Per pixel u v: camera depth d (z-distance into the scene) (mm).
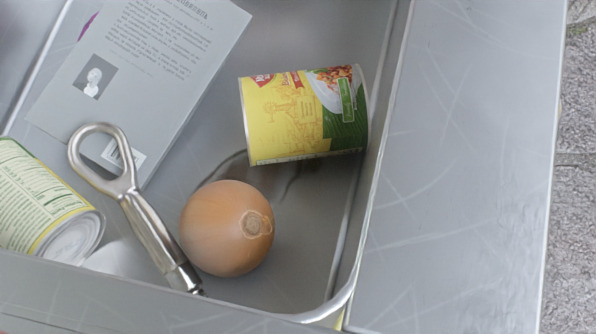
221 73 647
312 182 599
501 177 411
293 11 680
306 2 686
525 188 408
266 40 664
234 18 593
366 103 550
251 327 369
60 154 607
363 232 395
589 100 1495
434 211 400
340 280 499
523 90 438
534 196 406
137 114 570
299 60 655
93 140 562
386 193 405
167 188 594
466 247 391
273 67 651
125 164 548
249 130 544
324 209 588
